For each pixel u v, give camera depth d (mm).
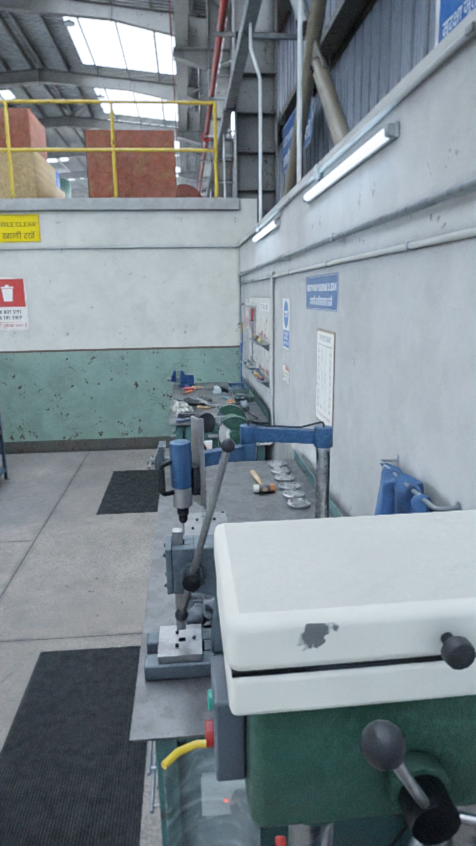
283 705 477
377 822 1405
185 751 711
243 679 469
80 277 6169
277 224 3615
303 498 2519
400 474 1508
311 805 544
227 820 1356
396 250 1591
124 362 6435
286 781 534
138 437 6659
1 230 5970
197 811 1274
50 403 6462
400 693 486
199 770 1246
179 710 1252
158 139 6231
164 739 1175
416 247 1463
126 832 1871
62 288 6177
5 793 2023
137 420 6609
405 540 597
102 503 4934
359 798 548
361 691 482
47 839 1843
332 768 536
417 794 468
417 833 491
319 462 1936
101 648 2883
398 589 498
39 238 6027
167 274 6252
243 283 5788
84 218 6029
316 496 1973
